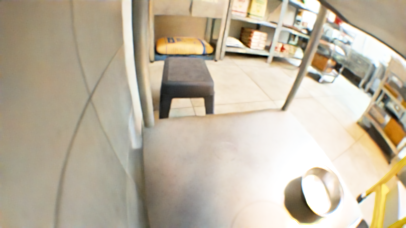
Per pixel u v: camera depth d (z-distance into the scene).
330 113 1.151
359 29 0.266
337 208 0.256
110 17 0.212
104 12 0.179
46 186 0.054
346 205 0.283
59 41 0.081
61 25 0.079
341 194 0.287
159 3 1.060
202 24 1.770
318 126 0.970
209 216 0.290
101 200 0.135
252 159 0.430
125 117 0.346
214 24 1.790
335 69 2.903
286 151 0.464
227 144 0.467
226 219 0.287
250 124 0.552
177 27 1.711
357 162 0.694
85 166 0.121
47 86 0.072
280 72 1.707
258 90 1.250
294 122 0.594
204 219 0.284
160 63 1.433
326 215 0.244
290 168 0.410
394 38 0.111
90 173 0.128
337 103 1.356
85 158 0.125
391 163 0.640
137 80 0.366
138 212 0.291
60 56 0.086
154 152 0.408
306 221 0.271
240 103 1.062
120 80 0.315
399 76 0.534
